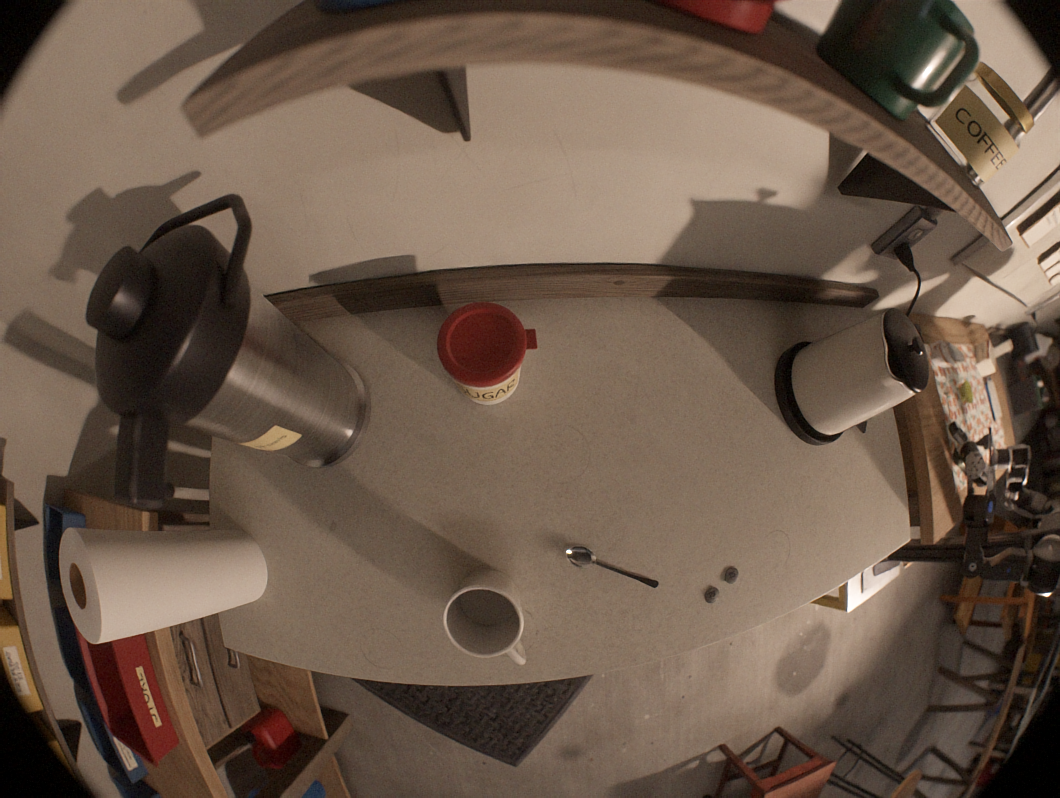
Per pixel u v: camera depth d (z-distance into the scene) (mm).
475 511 421
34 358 264
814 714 931
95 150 108
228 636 320
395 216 348
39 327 243
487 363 366
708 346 510
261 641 329
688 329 517
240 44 118
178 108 136
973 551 312
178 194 217
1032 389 531
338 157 256
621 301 523
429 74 198
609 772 889
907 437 641
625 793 839
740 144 269
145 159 158
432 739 917
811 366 427
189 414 170
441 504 420
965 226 281
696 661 1077
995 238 118
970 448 403
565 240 423
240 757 533
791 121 228
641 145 283
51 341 301
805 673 1025
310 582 371
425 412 454
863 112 83
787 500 442
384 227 361
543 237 415
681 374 493
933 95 58
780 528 429
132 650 236
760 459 460
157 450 148
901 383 283
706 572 408
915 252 390
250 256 347
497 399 442
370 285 441
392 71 83
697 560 413
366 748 861
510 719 969
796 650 1072
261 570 354
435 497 422
